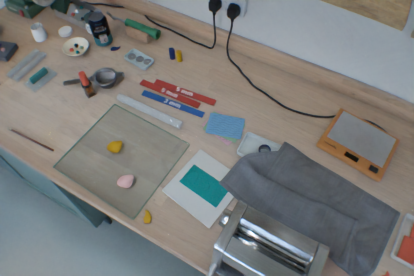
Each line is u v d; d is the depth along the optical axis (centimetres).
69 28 110.7
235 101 95.8
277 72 102.0
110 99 95.8
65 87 98.1
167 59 104.6
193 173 82.1
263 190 79.6
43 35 107.6
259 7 91.1
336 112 93.9
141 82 98.7
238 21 98.6
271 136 89.4
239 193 79.7
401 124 91.9
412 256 71.4
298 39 92.7
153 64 103.4
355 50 86.1
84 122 91.4
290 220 76.0
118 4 118.3
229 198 79.0
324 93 97.6
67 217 169.0
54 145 87.4
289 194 78.1
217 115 92.1
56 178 82.3
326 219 74.6
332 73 93.8
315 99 96.4
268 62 102.8
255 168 82.8
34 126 90.6
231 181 81.1
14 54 105.8
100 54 105.5
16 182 179.0
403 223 74.8
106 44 106.1
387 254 72.8
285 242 61.1
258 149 84.8
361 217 77.3
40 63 103.4
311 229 73.8
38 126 90.6
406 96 88.3
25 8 111.6
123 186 79.2
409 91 86.6
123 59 104.4
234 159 85.5
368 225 76.3
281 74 101.6
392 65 83.5
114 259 158.2
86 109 93.8
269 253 62.0
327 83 97.3
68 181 81.8
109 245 161.7
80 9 117.5
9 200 173.3
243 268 60.9
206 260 72.1
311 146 87.8
